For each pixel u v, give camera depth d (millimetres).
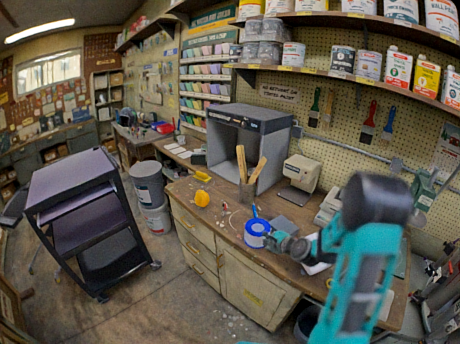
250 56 899
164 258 1516
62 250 673
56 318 542
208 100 1501
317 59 886
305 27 848
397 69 553
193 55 1447
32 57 1274
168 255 1556
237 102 1346
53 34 1447
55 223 823
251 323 1065
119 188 941
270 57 838
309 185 1088
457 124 501
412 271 669
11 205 669
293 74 1007
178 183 1111
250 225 745
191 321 1024
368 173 239
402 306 414
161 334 868
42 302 567
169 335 878
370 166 890
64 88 2145
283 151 1132
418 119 648
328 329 193
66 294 810
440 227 654
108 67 2752
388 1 431
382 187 217
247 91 1257
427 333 282
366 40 652
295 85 1025
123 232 1473
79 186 721
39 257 947
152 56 1972
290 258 689
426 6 333
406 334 366
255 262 715
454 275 327
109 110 3053
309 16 668
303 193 1098
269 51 824
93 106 2800
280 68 809
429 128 619
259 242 712
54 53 1713
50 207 618
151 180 1469
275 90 1119
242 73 1069
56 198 605
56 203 607
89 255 1127
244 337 956
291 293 636
